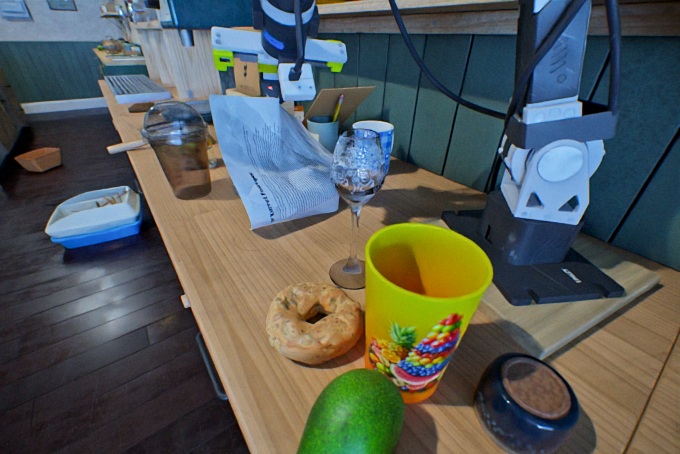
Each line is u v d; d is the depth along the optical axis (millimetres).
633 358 274
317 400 195
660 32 320
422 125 620
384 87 673
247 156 410
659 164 386
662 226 375
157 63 1498
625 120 373
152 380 1156
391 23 588
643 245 396
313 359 253
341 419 175
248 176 399
